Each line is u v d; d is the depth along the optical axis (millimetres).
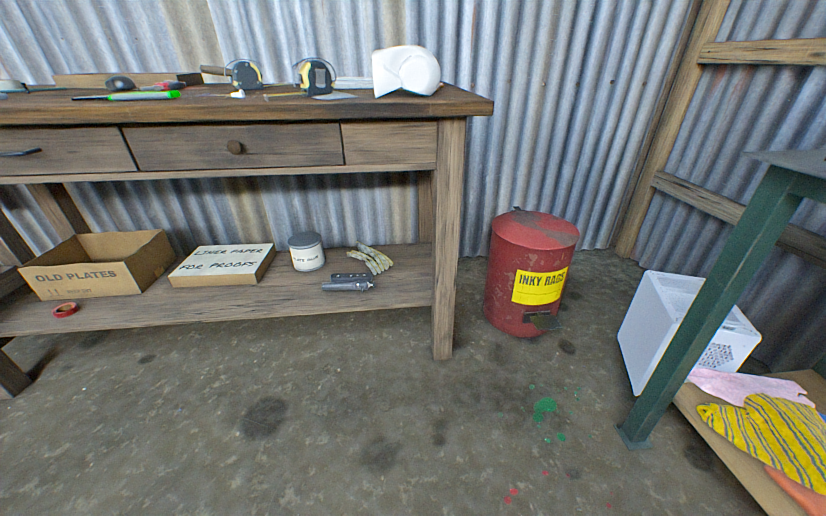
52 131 674
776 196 537
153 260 1215
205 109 645
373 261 1291
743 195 1190
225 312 1069
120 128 691
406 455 895
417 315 1378
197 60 1192
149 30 1132
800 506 617
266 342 1248
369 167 789
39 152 687
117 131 687
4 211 1393
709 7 1218
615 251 1810
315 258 1262
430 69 709
